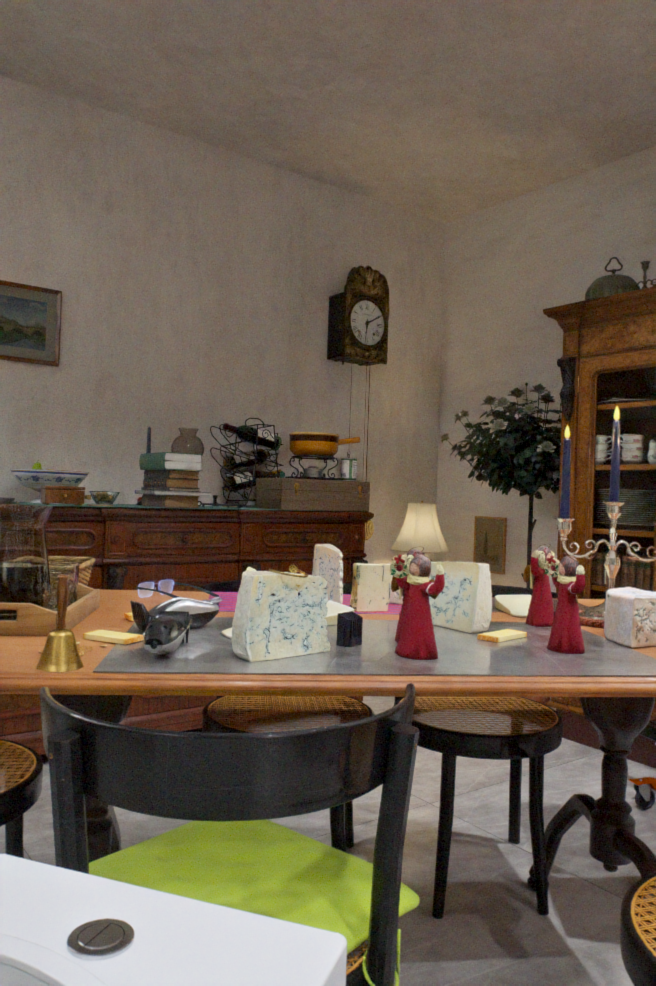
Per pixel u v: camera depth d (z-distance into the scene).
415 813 2.419
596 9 2.517
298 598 1.195
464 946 1.700
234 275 3.710
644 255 3.496
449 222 4.533
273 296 3.846
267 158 3.752
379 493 4.284
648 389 3.426
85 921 0.547
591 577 3.248
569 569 1.299
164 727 2.969
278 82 3.048
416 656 1.196
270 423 3.847
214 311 3.649
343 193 4.099
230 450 3.713
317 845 1.142
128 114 3.350
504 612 1.750
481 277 4.312
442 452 4.522
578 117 3.238
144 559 2.915
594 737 3.122
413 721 1.888
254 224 3.772
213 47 2.818
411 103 3.176
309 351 3.983
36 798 1.452
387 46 2.775
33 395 3.154
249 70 2.967
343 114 3.289
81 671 1.051
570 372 3.227
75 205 3.243
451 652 1.262
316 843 1.148
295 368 3.932
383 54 2.827
